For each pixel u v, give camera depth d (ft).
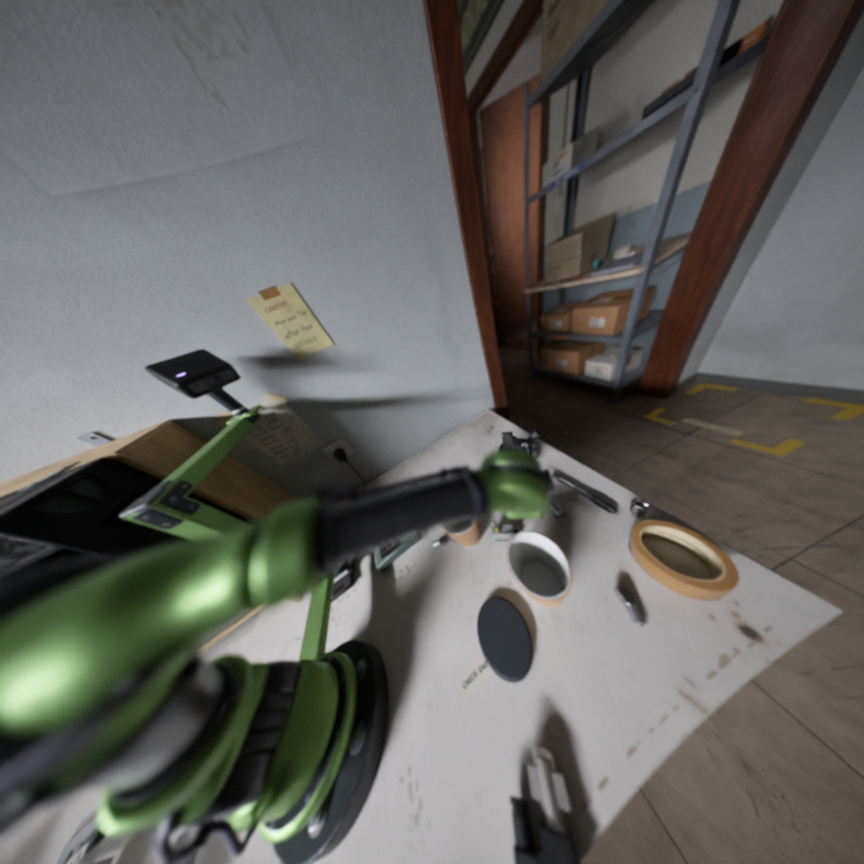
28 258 1.445
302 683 1.174
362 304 2.029
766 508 3.399
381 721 1.328
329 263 1.833
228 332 1.796
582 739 1.134
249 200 1.582
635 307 4.314
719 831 2.192
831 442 3.785
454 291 2.305
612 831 2.286
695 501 3.639
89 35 1.284
